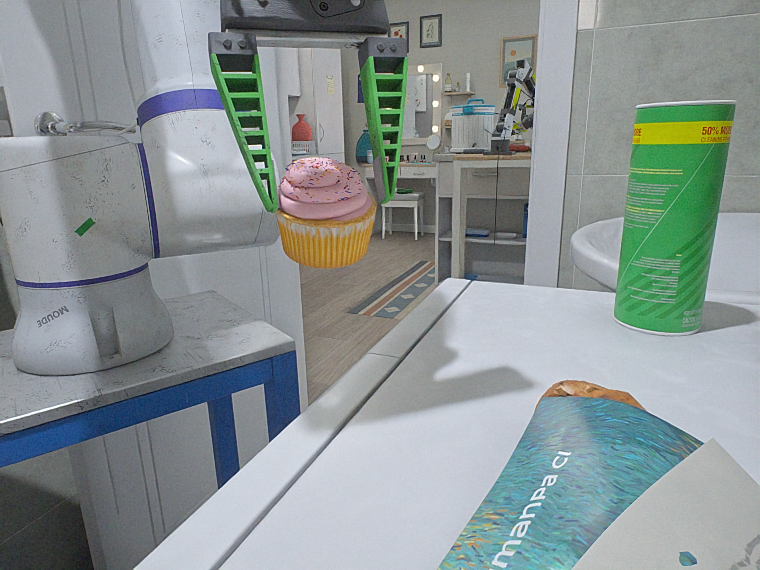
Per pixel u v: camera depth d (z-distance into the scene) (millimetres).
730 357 367
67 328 624
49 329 623
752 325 426
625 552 140
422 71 5172
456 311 478
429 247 4864
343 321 2947
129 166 634
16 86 784
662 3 1027
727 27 996
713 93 1032
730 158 1049
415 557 199
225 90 274
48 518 1016
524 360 371
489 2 4801
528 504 189
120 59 948
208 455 1276
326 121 4540
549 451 213
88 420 579
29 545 985
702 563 139
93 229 617
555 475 197
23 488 964
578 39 1102
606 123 1122
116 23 934
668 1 1023
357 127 5649
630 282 418
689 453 195
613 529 147
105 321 646
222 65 287
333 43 303
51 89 834
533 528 176
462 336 418
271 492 238
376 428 289
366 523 217
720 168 376
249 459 1442
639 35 1056
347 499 232
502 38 4818
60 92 848
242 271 1340
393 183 303
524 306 487
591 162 1154
